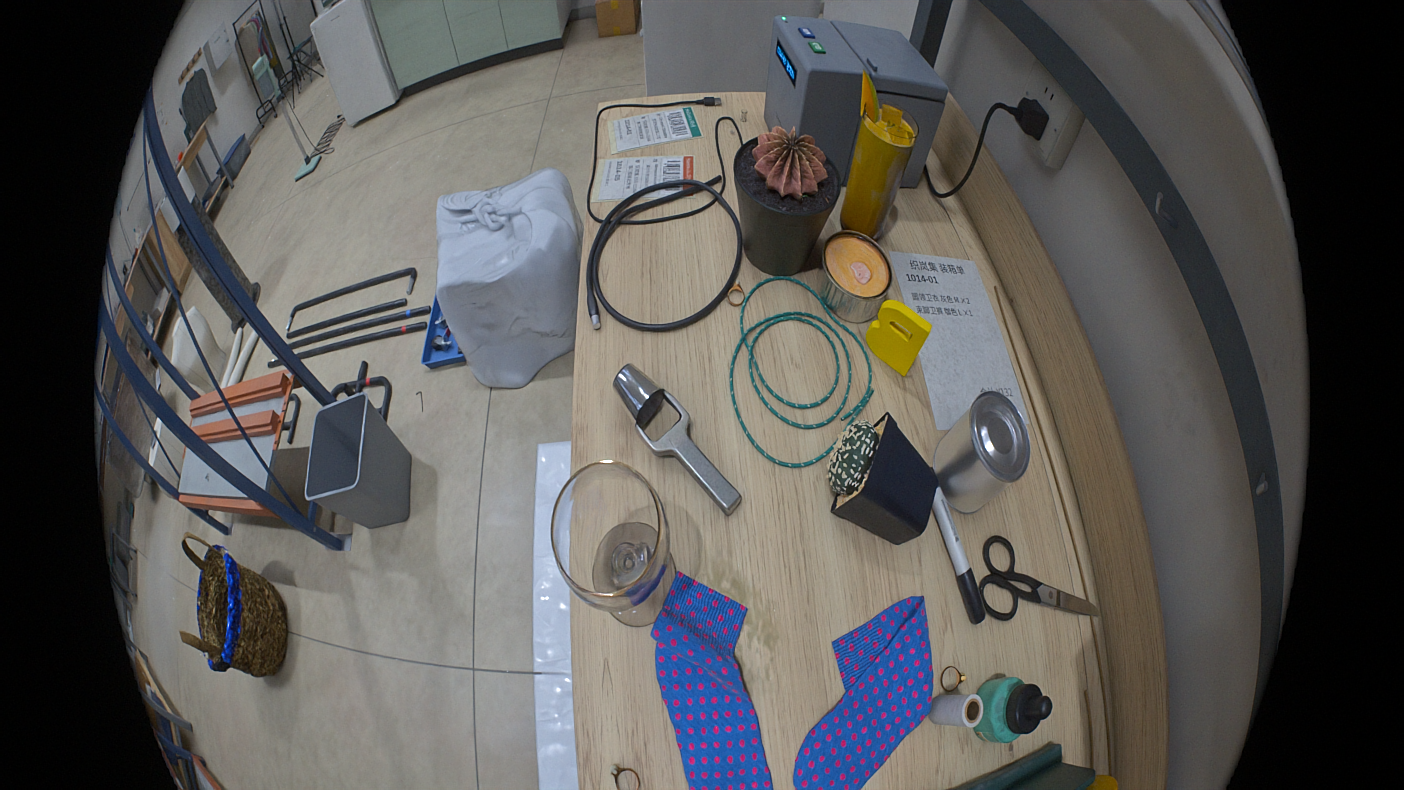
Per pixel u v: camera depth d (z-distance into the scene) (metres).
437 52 2.097
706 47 1.110
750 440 0.403
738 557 0.362
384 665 0.959
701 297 0.473
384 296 1.517
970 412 0.335
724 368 0.437
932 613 0.338
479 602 1.068
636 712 0.309
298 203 1.905
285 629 0.924
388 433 1.091
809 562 0.360
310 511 0.967
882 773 0.284
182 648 0.716
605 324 0.457
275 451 0.849
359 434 1.094
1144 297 0.280
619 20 2.343
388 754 0.849
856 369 0.439
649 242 0.506
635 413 0.379
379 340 1.425
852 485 0.341
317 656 0.927
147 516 0.904
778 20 0.483
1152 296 0.268
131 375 0.237
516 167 1.822
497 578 1.100
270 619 0.846
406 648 0.991
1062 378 0.400
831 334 0.457
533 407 1.317
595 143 0.587
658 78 1.168
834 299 0.452
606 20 2.331
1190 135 0.165
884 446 0.331
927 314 0.473
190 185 0.855
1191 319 0.214
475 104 2.124
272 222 1.865
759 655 0.329
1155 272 0.259
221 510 0.780
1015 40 0.398
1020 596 0.334
